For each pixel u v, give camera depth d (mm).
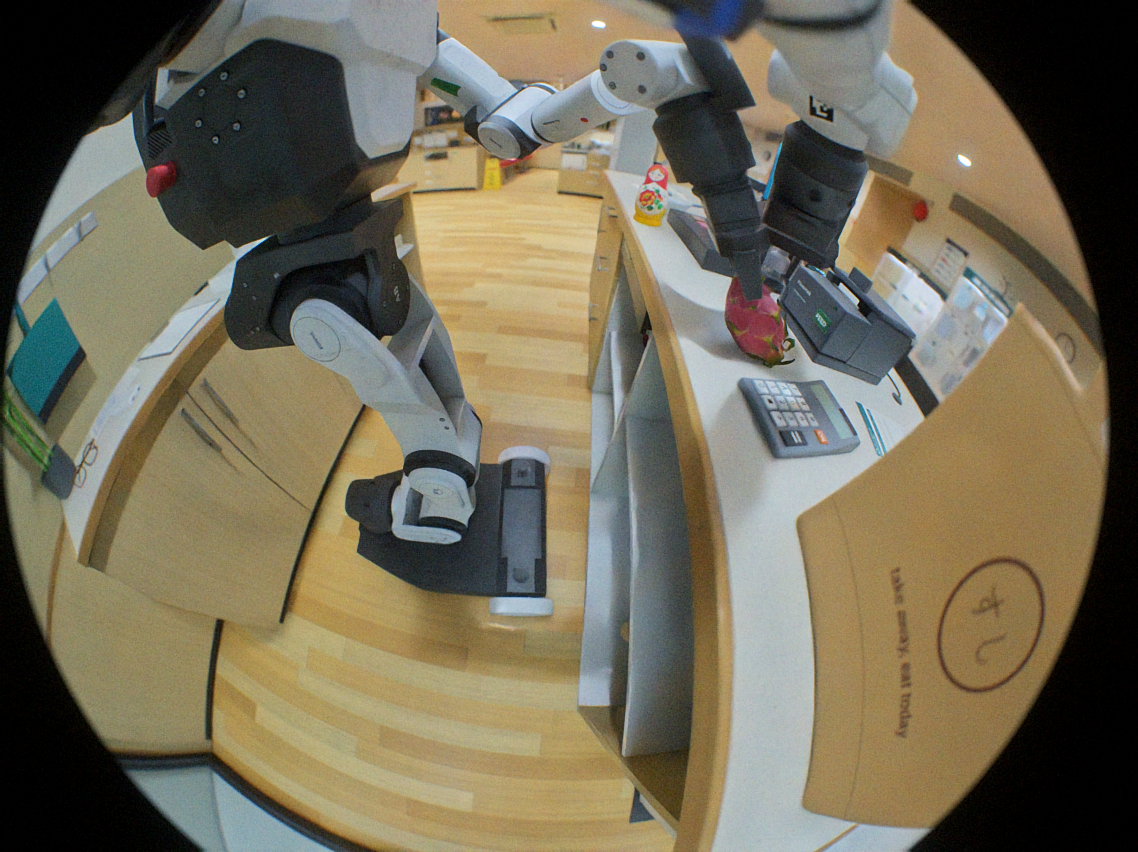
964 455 67
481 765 584
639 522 599
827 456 255
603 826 432
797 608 163
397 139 190
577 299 2162
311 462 955
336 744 513
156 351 346
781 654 143
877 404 332
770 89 113
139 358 331
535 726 698
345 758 485
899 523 108
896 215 1954
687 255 543
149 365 321
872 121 55
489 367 1647
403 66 132
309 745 469
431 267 2388
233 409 567
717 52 100
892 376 407
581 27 1606
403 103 170
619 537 1036
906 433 301
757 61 1306
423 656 806
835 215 174
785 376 329
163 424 329
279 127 88
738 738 109
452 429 475
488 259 2517
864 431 288
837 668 111
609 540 1027
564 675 820
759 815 60
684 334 351
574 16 1327
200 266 522
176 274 426
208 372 461
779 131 3967
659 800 171
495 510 998
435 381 514
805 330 372
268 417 717
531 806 490
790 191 187
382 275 287
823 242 217
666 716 365
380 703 667
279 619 685
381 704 665
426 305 421
